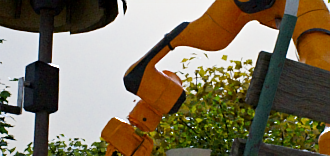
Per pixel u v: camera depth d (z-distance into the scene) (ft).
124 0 6.138
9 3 6.408
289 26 2.899
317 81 3.167
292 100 3.095
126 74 6.191
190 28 6.019
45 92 5.713
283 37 2.901
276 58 2.907
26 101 5.702
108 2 6.549
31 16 6.620
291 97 3.087
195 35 5.997
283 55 2.907
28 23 6.599
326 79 3.201
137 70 6.120
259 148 2.951
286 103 3.076
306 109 3.162
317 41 5.183
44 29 5.938
